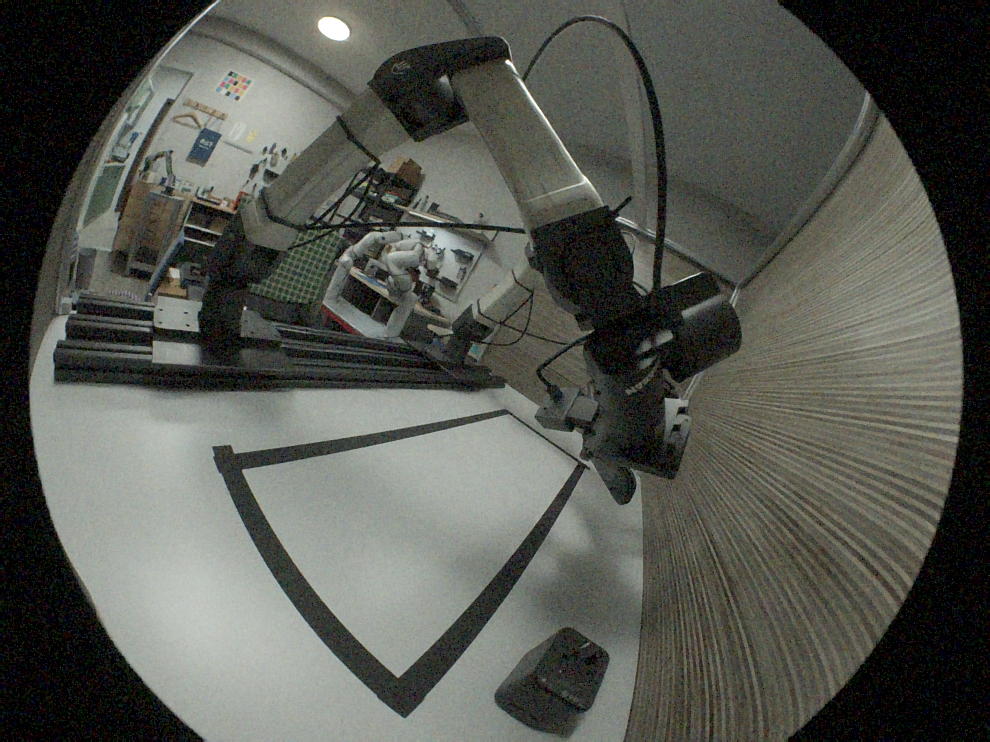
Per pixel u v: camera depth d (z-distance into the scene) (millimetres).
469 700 122
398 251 1438
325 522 215
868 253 125
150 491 108
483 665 156
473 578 245
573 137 2023
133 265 1133
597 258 175
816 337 227
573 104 1586
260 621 104
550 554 333
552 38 134
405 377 570
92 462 67
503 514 373
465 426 579
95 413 91
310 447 288
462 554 270
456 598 213
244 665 69
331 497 246
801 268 321
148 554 74
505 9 836
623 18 197
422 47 162
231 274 244
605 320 179
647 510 576
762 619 105
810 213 297
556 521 415
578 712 98
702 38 511
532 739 98
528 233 211
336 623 137
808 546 110
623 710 131
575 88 1398
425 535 271
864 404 111
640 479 845
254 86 1450
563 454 717
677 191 1810
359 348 558
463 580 238
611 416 228
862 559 52
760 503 209
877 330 108
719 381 602
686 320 183
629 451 253
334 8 817
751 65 471
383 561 214
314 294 1203
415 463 381
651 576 334
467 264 2533
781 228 1360
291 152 2398
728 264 1664
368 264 2783
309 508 217
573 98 1517
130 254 1062
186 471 151
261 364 298
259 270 274
